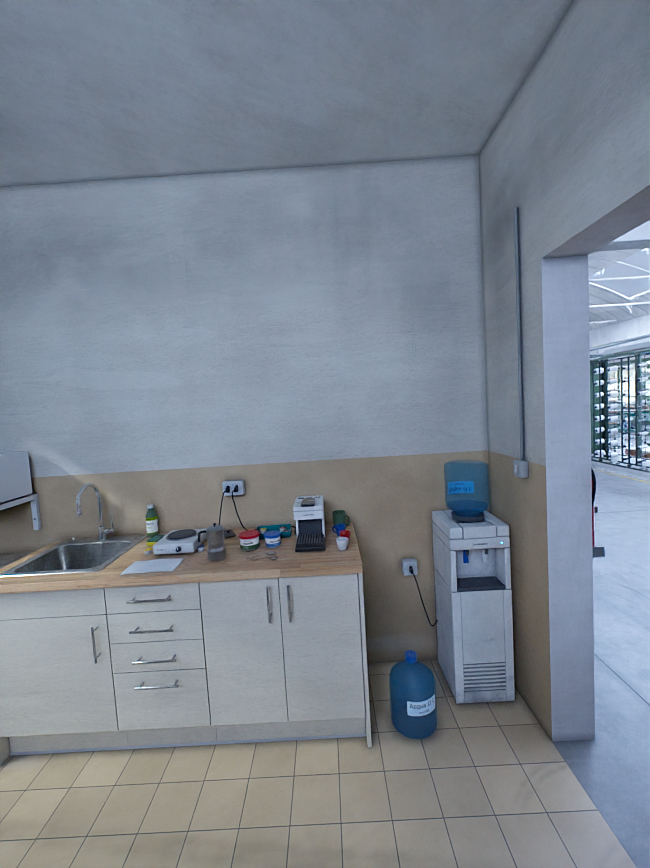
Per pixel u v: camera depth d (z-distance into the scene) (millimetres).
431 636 2362
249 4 1288
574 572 1716
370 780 1640
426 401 2265
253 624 1758
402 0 1306
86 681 1779
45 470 2303
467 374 2254
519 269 1798
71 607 1756
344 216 2197
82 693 1783
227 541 2101
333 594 1746
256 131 1878
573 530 1703
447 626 2084
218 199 2194
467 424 2274
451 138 2015
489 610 1971
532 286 1706
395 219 2197
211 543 1829
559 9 1369
